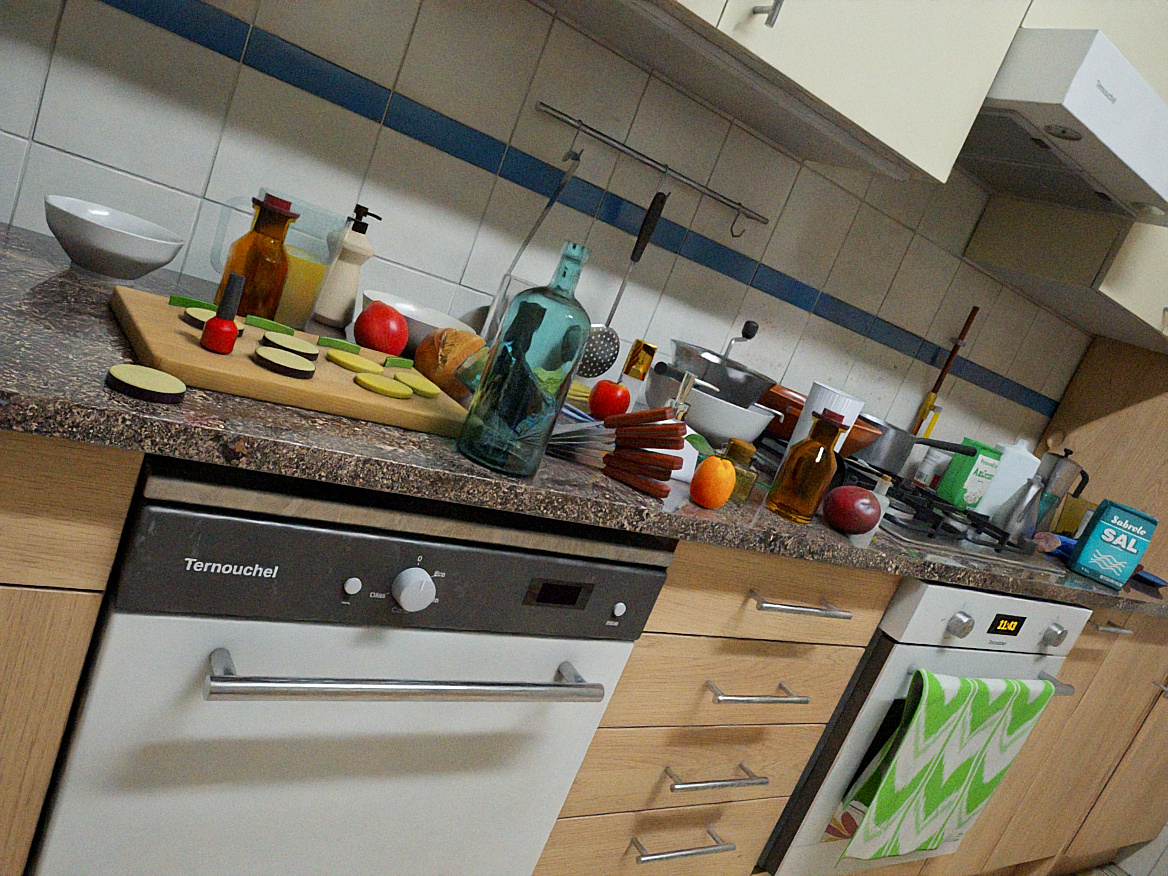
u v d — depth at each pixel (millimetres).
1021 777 1953
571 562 970
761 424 1449
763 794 1407
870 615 1361
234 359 808
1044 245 1899
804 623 1277
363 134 1260
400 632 890
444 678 945
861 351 2008
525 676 1007
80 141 1090
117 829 811
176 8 1087
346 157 1260
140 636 749
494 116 1348
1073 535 2270
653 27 1207
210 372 757
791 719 1362
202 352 790
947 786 1517
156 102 1115
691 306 1697
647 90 1465
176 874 865
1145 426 2349
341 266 1230
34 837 831
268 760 868
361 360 973
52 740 758
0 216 1078
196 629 773
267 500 762
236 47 1136
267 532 767
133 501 740
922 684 1376
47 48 1037
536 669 1012
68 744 773
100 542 712
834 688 1391
